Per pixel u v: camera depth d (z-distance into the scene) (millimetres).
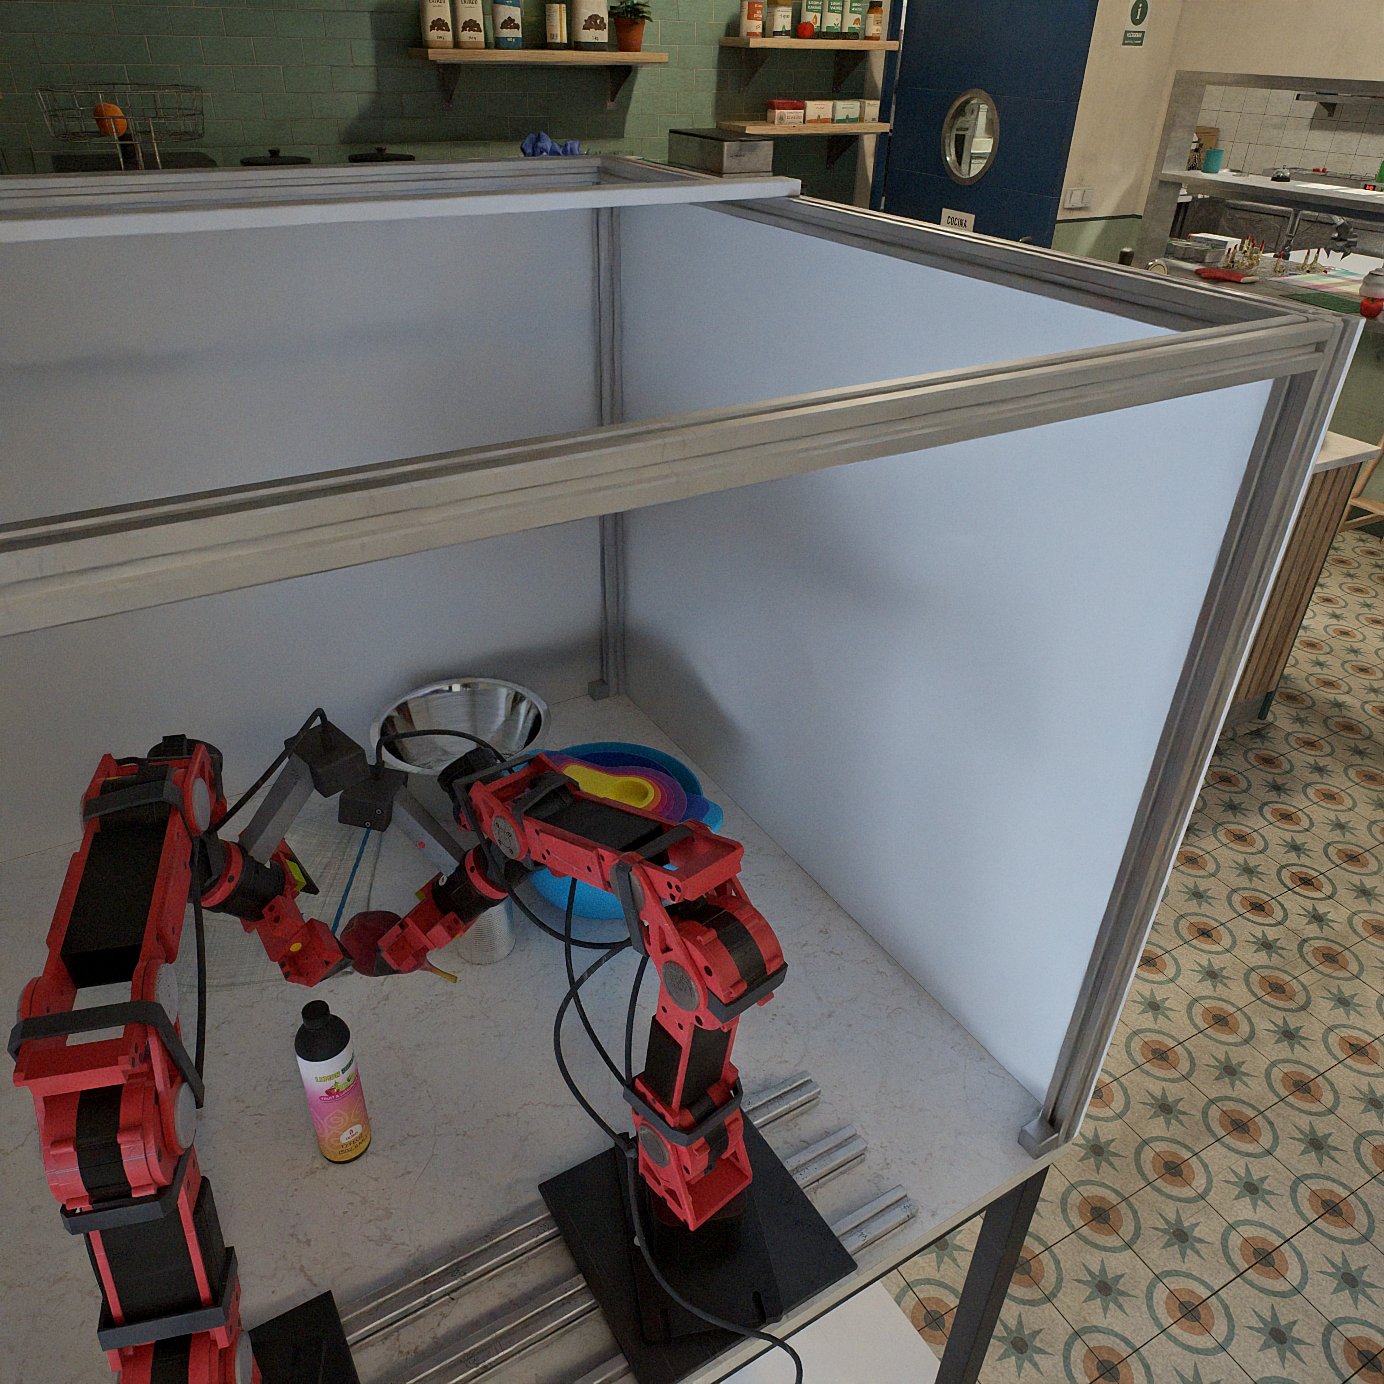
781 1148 1146
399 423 1500
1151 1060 2280
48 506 1319
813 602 1332
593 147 3929
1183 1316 1824
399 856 1531
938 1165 1133
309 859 1518
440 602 1669
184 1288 739
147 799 782
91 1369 943
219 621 1500
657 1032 866
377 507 410
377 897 1459
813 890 1491
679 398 1484
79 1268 1019
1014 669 1060
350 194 1330
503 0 3432
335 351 1410
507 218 1444
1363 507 4204
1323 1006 2418
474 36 3445
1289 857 2858
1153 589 896
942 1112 1189
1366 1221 1978
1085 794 1022
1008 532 1020
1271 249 7531
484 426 1569
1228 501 817
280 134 3427
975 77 3998
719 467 489
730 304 1319
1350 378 4675
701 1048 876
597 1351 966
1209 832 2941
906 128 4390
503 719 1703
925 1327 1798
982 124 7545
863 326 1121
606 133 3928
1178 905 2690
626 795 1443
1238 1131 2136
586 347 1594
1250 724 3411
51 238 829
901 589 1178
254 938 1387
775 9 3874
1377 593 4249
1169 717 879
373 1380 941
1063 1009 1128
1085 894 1056
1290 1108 2185
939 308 1022
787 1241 1021
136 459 1346
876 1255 1048
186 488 1394
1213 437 814
